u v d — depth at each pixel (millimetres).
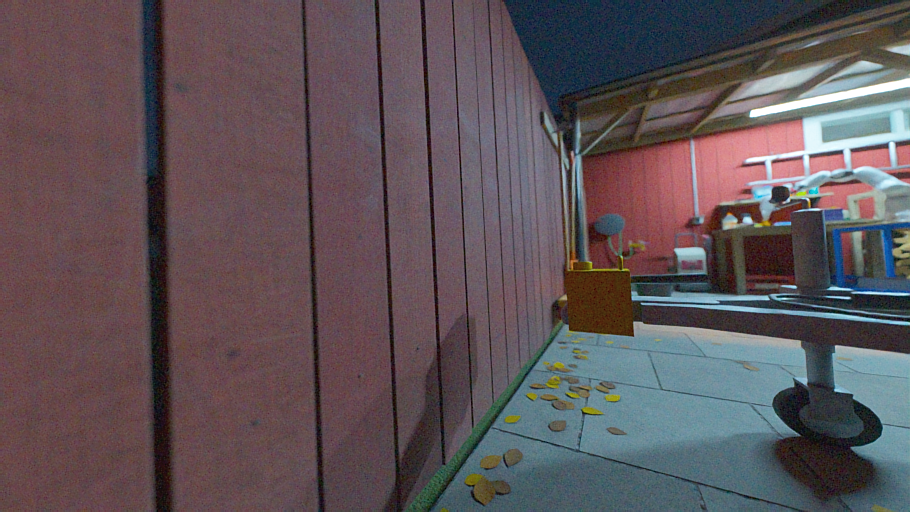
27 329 158
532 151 1258
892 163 2624
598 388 877
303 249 301
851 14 1424
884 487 486
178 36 221
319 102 328
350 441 340
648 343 1319
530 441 634
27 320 158
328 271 326
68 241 171
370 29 408
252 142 263
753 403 769
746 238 3149
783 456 566
